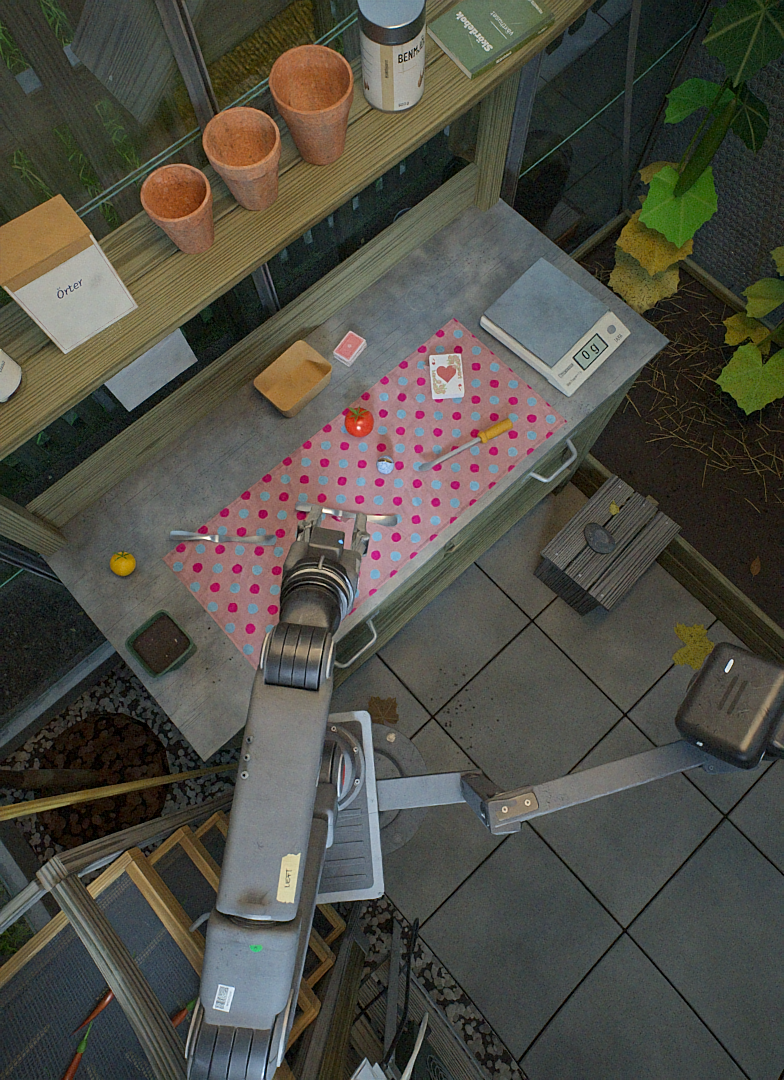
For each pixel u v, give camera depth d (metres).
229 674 1.162
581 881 1.838
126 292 0.810
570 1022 1.745
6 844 1.811
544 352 1.280
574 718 1.957
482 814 0.692
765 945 1.790
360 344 1.326
